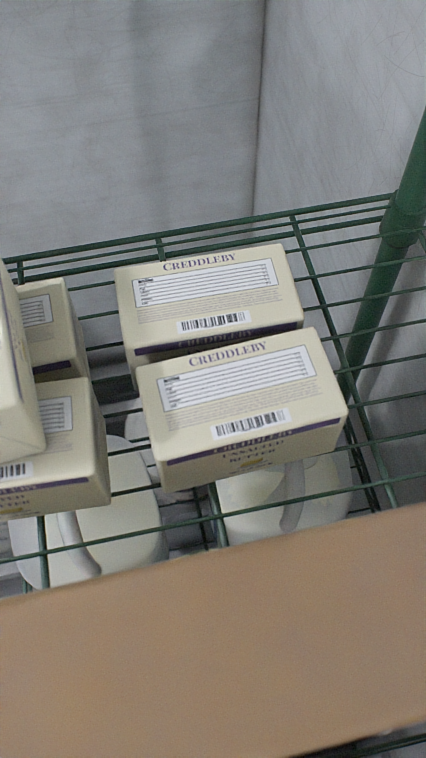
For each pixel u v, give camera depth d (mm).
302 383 392
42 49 979
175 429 379
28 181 1190
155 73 1052
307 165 935
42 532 417
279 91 1008
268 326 417
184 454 373
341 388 817
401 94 601
